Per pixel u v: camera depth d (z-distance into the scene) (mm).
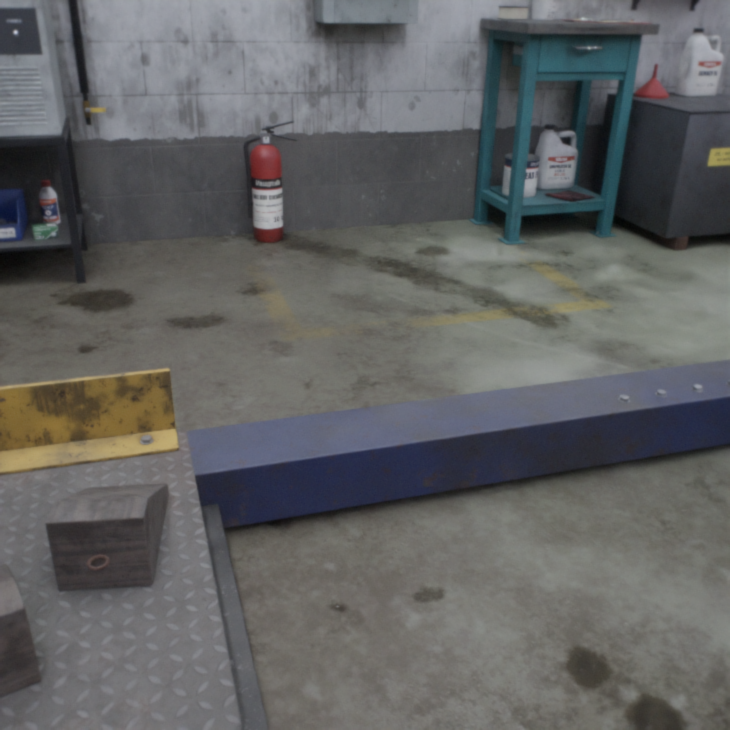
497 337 2507
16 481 1431
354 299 2786
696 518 1660
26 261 3090
